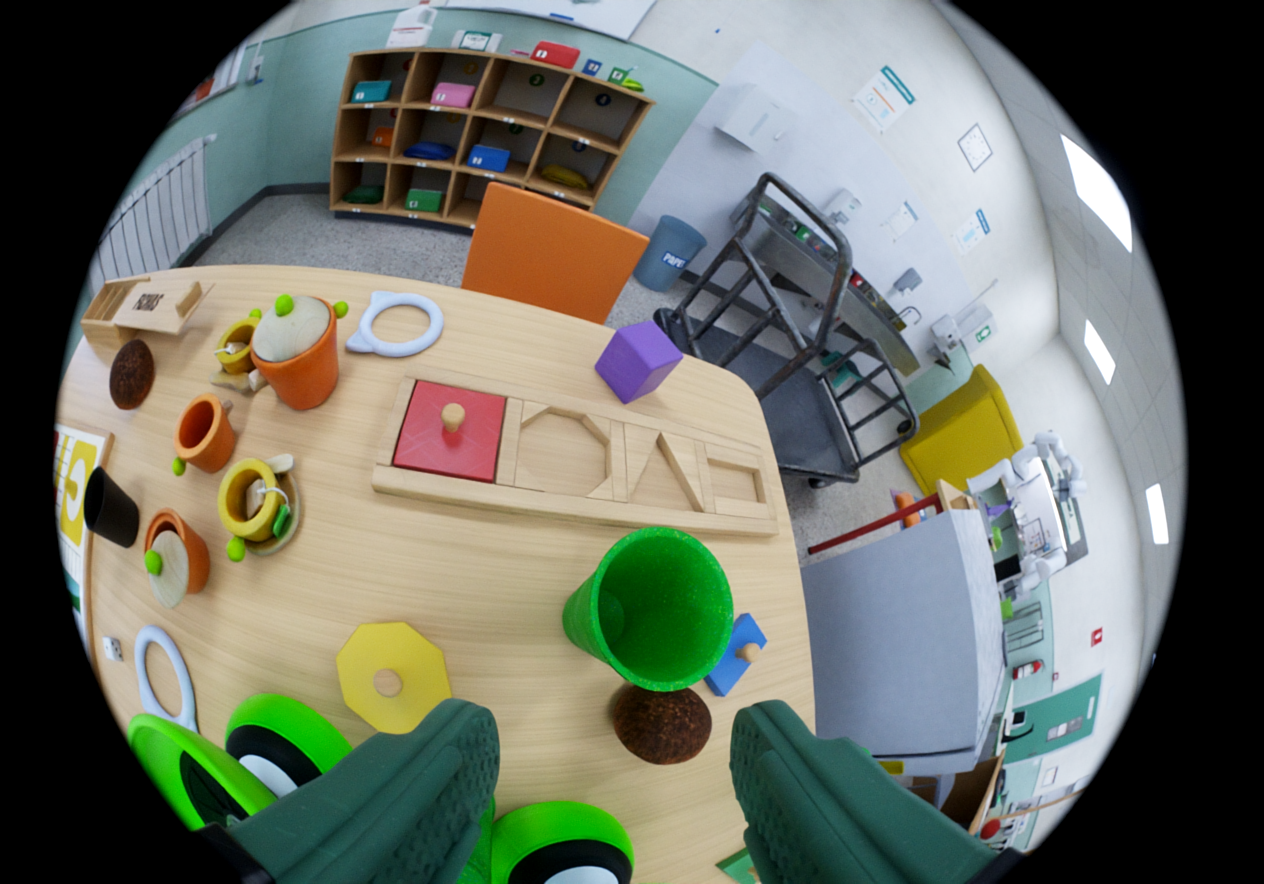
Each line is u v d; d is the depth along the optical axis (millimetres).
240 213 760
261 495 142
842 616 515
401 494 216
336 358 205
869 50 485
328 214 1091
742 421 438
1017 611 2025
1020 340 2055
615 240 606
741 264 1987
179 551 81
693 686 253
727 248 973
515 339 332
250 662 113
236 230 758
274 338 142
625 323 1596
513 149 1236
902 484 2512
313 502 186
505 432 263
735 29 632
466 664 193
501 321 335
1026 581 762
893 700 373
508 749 176
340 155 813
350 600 175
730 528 322
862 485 2044
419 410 236
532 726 191
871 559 487
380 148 942
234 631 114
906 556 428
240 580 133
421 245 1267
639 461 309
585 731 203
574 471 290
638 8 566
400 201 1223
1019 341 2073
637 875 144
